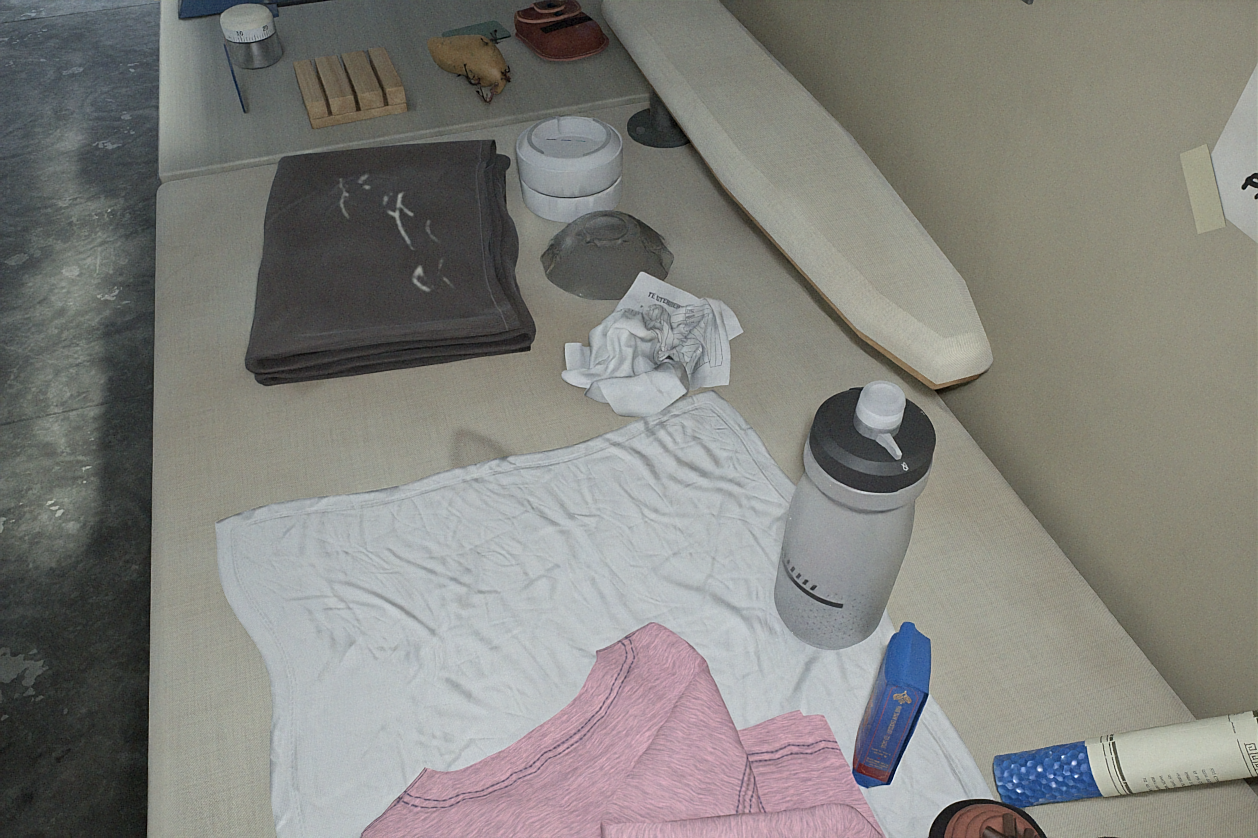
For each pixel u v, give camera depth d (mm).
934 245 704
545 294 895
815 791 563
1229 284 527
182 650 637
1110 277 611
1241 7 483
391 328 802
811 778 568
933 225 786
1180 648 627
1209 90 512
